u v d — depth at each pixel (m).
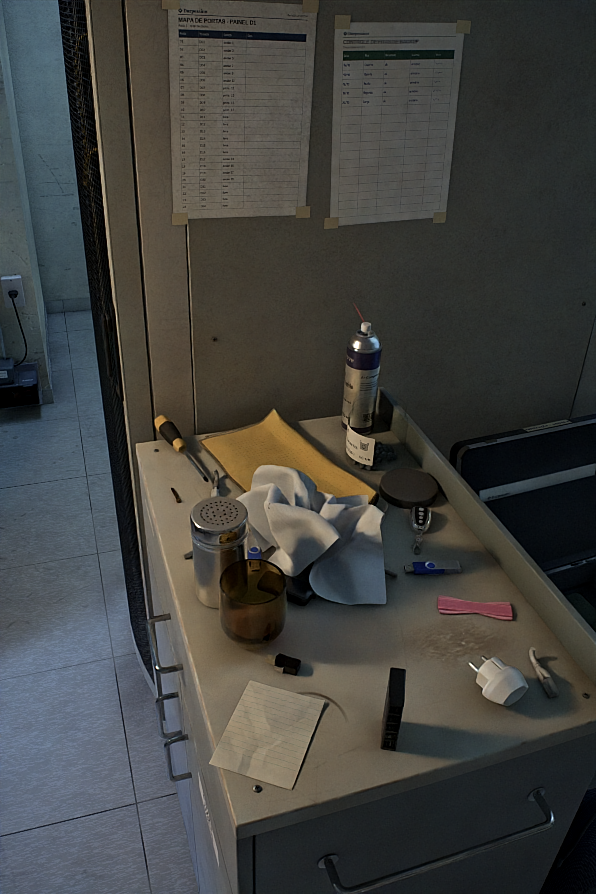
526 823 0.887
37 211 3.694
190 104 1.029
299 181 1.137
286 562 0.991
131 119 1.019
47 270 3.865
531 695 0.822
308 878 0.785
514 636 0.897
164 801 1.660
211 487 1.135
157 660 0.980
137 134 1.030
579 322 1.465
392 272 1.273
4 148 2.597
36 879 1.495
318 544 0.927
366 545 0.962
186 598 0.932
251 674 0.834
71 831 1.588
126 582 1.779
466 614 0.926
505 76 1.150
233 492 1.126
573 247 1.364
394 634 0.894
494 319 1.395
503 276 1.350
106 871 1.518
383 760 0.746
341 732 0.773
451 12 1.072
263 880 0.757
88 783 1.689
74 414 3.095
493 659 0.817
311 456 1.187
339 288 1.258
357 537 0.959
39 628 2.086
